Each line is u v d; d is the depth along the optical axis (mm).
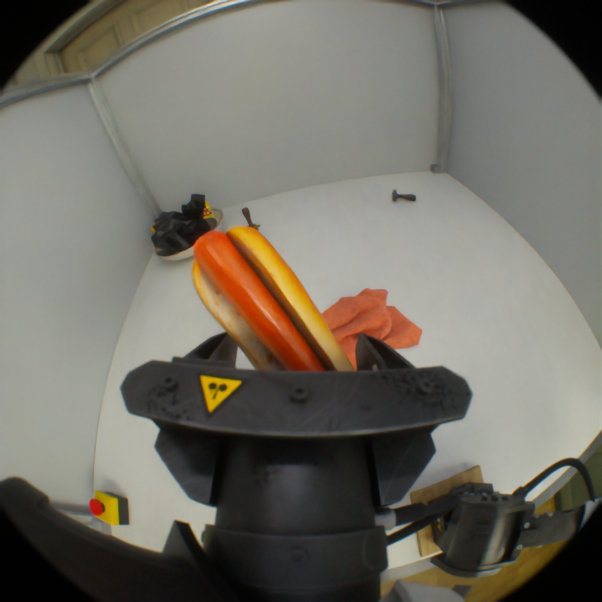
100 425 412
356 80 589
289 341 113
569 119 156
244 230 100
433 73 524
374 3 307
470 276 488
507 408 286
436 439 301
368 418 54
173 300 646
